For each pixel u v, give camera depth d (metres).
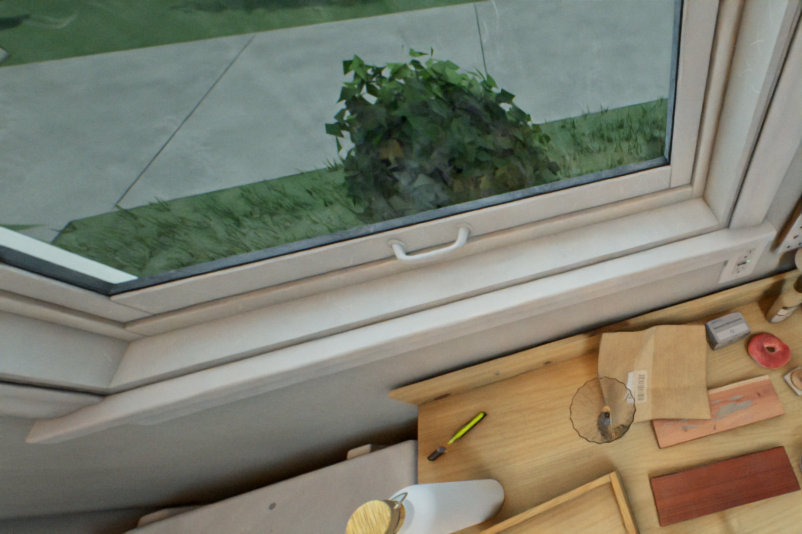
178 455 0.551
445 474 0.574
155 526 0.569
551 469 0.575
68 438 0.365
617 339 0.530
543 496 0.555
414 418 0.758
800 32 0.261
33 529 0.574
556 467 0.577
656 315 0.630
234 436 0.556
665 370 0.630
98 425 0.362
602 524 0.526
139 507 0.694
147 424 0.429
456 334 0.480
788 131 0.343
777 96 0.307
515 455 0.587
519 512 0.544
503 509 0.547
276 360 0.390
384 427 0.747
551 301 0.441
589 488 0.500
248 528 0.565
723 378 0.650
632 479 0.566
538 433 0.605
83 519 0.627
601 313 0.597
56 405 0.351
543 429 0.608
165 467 0.574
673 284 0.588
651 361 0.627
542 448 0.592
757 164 0.376
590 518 0.530
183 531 0.565
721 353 0.676
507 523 0.479
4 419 0.356
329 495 0.588
